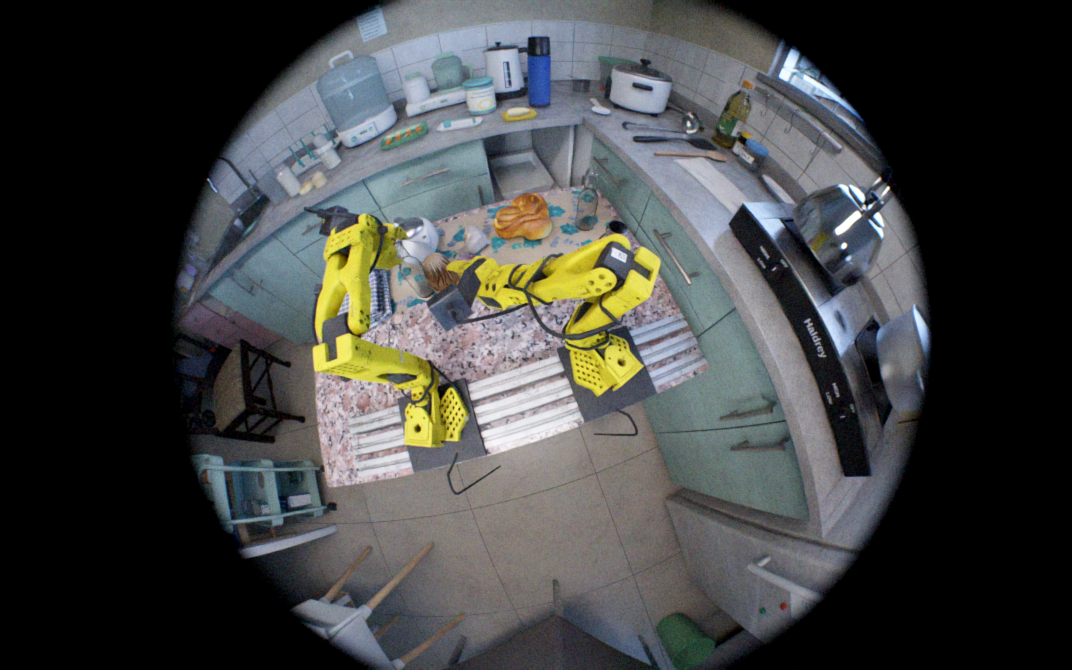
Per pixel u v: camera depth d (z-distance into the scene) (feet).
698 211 1.468
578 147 2.711
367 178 1.945
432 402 1.115
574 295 0.770
